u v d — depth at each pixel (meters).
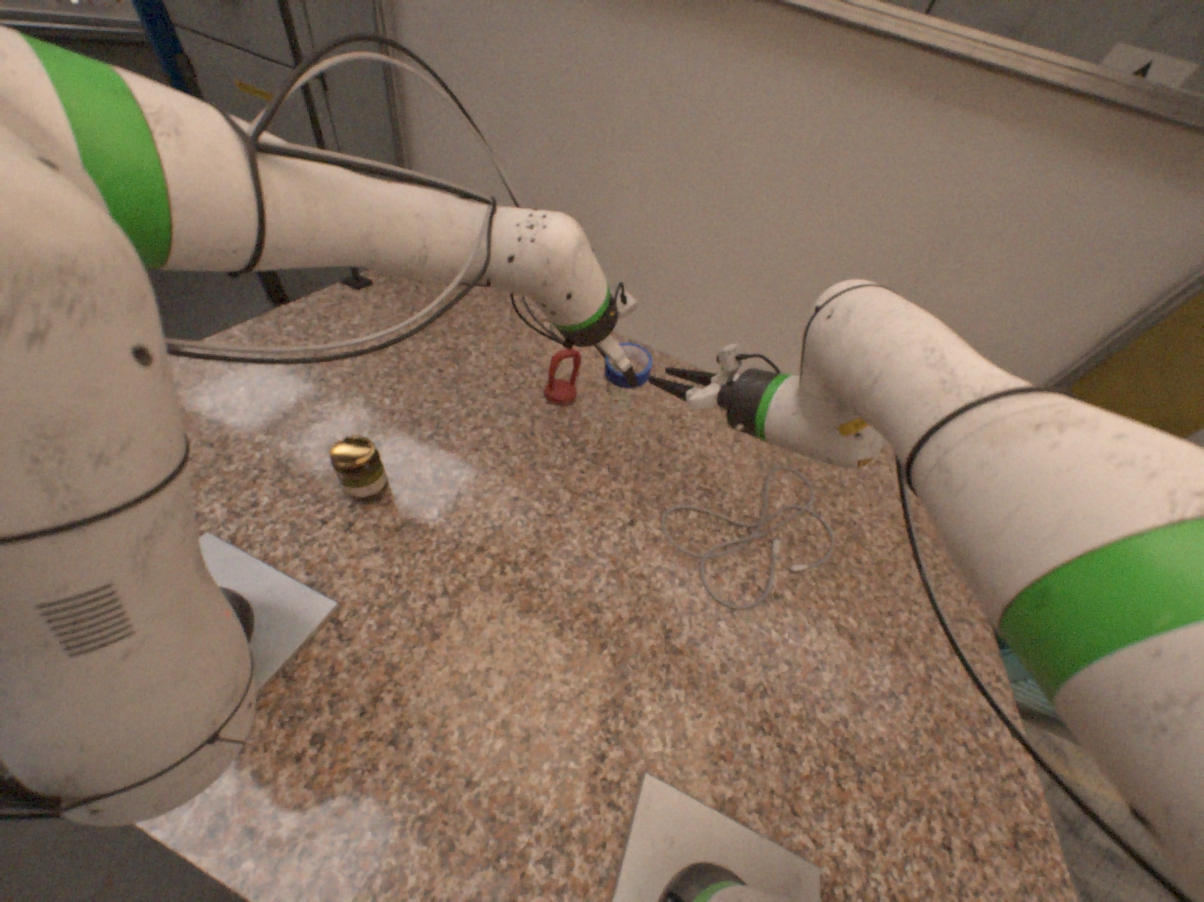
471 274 0.517
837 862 0.542
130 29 2.471
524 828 0.499
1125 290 0.807
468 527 0.750
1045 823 0.627
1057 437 0.203
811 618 0.776
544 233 0.449
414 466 0.813
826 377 0.410
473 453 0.867
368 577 0.654
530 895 0.463
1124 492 0.170
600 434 0.988
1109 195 0.735
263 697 0.528
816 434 0.492
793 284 1.026
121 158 0.239
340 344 0.331
